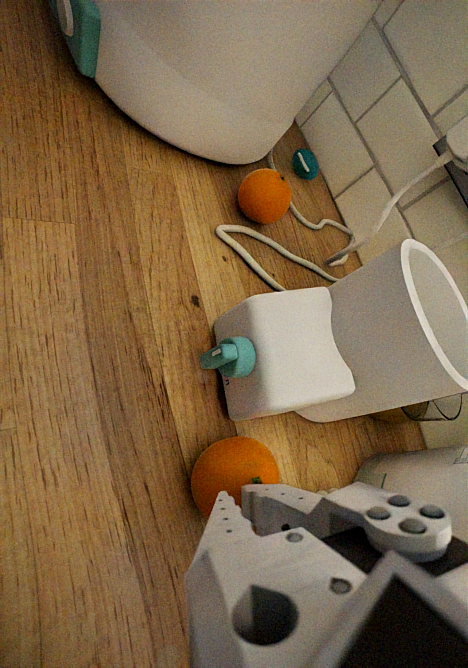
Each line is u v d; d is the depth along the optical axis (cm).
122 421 16.5
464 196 27.8
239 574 5.9
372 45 34.2
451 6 28.0
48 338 15.5
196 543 16.3
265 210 26.1
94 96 23.0
